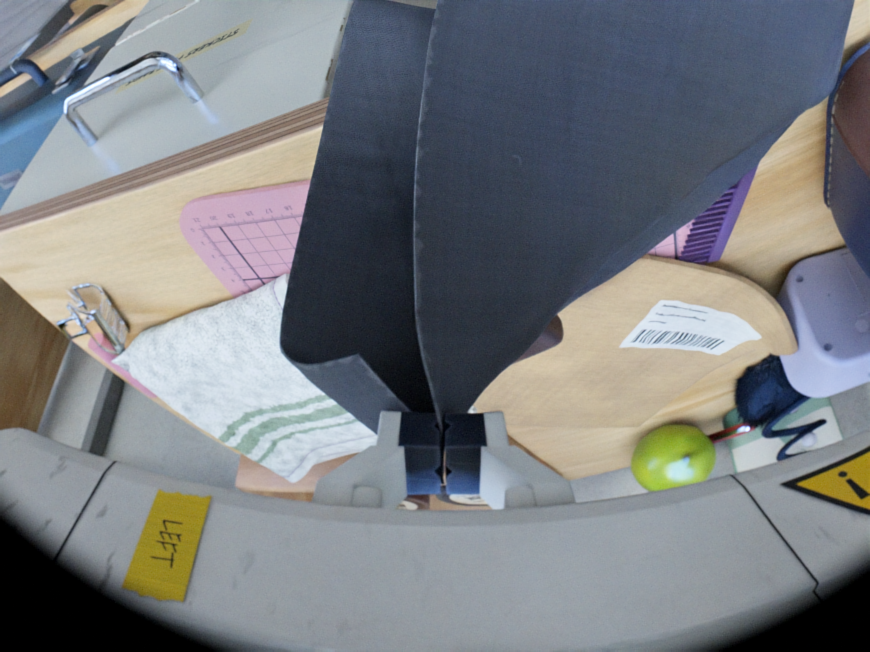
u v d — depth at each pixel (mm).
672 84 209
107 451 653
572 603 58
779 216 273
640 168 203
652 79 210
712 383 363
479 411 353
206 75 353
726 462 418
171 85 367
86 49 686
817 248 290
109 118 370
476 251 163
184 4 516
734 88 203
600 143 203
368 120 207
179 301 300
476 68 194
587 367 323
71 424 717
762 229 277
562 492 95
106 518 63
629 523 76
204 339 277
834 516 64
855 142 202
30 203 314
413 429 121
